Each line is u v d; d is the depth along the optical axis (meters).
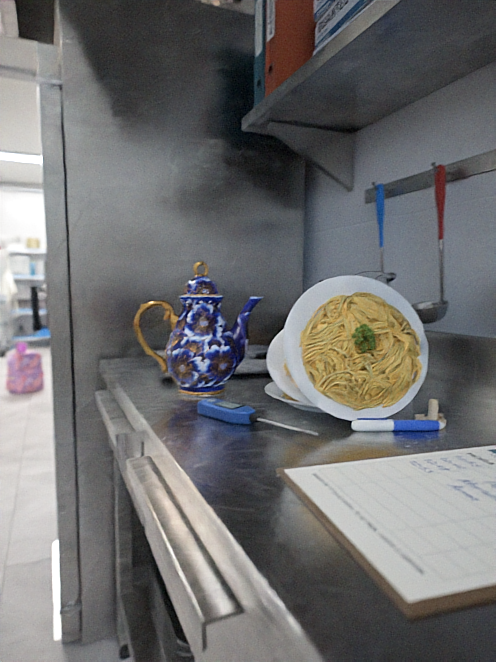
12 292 7.667
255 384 0.932
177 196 1.353
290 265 1.524
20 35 1.975
